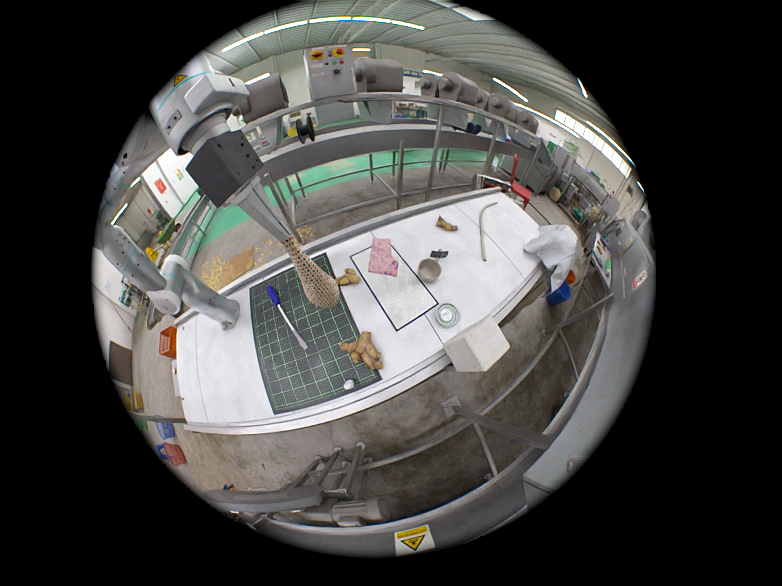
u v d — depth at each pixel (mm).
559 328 818
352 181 2487
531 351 1002
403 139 1208
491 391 907
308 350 536
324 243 777
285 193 2509
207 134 74
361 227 806
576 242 425
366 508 174
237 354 515
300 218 2051
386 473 633
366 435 834
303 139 1254
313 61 368
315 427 860
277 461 626
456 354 413
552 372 822
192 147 72
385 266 704
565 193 2336
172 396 647
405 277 674
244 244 1902
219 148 92
